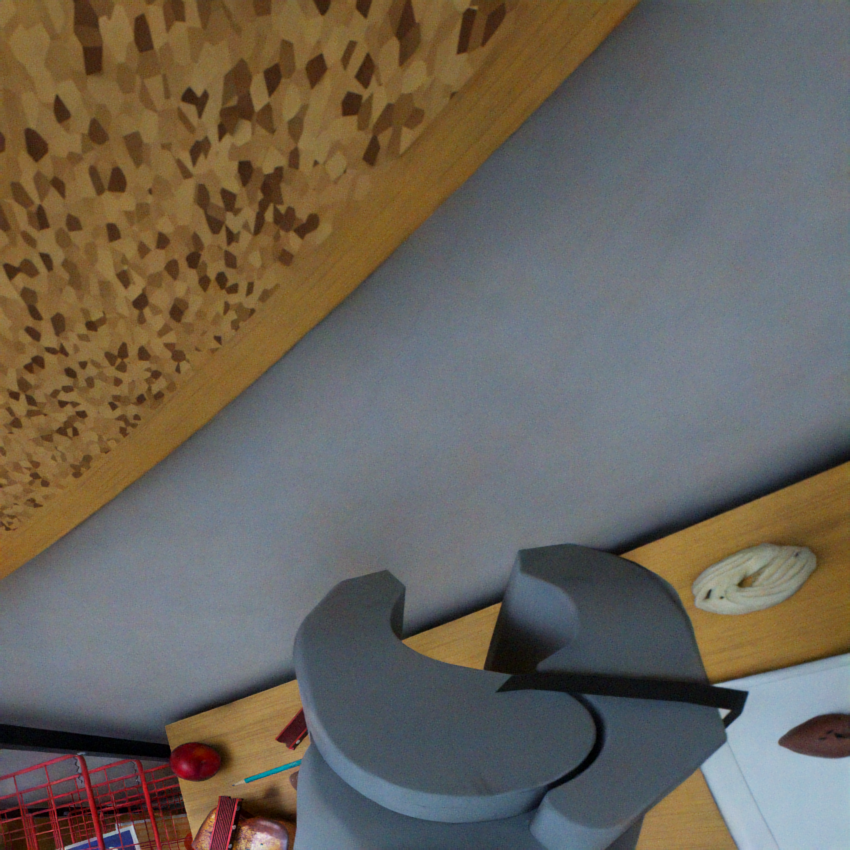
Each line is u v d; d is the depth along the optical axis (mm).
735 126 204
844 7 190
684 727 92
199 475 274
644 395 291
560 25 160
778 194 225
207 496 288
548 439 302
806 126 210
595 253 223
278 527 322
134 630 420
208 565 348
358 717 109
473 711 104
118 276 178
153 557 331
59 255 172
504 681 108
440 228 203
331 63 153
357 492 306
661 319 255
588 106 189
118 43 145
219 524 311
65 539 304
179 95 152
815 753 350
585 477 340
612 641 109
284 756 577
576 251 221
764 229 234
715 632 396
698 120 200
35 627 395
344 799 109
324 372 236
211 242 175
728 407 316
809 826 360
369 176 170
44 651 436
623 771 88
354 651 125
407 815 102
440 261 211
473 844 96
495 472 316
